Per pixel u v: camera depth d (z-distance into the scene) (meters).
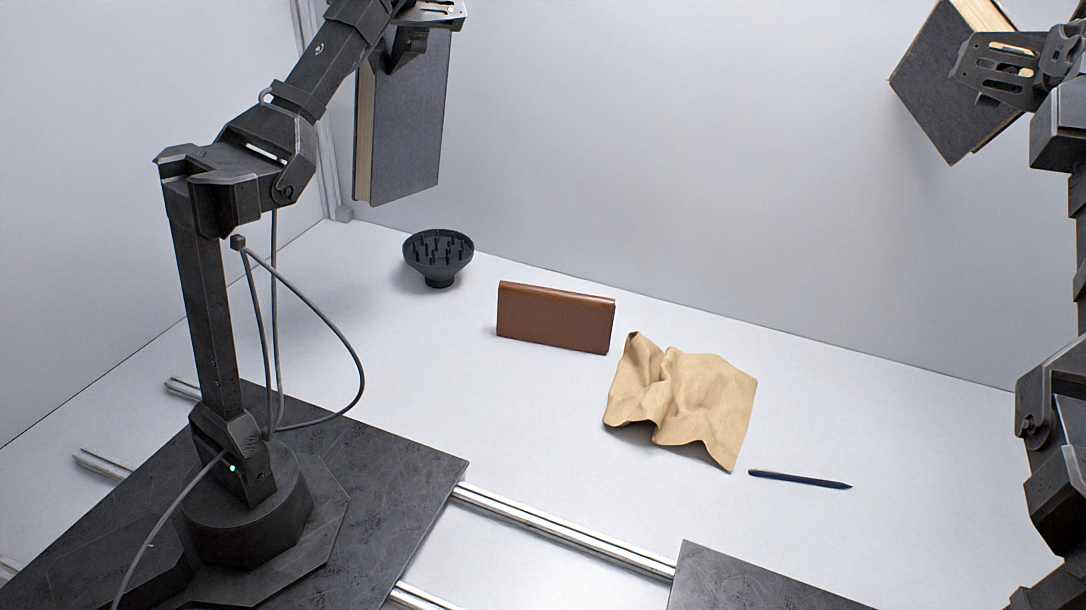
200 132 1.032
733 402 1.001
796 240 1.058
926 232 0.975
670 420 0.963
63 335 0.904
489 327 1.125
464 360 1.053
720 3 0.911
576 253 1.236
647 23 0.962
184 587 0.682
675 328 1.151
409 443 0.873
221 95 1.051
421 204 1.313
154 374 0.989
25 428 0.888
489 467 0.881
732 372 1.032
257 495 0.681
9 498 0.802
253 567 0.705
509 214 1.245
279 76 1.162
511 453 0.902
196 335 0.604
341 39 0.581
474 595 0.734
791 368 1.080
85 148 0.863
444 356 1.058
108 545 0.673
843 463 0.920
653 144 1.061
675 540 0.805
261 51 1.106
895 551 0.809
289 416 0.901
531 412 0.967
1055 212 0.897
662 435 0.935
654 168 1.083
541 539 0.796
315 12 1.163
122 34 0.869
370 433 0.884
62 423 0.903
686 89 0.993
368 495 0.803
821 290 1.090
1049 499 0.320
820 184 0.995
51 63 0.794
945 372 1.086
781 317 1.146
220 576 0.699
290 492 0.704
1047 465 0.329
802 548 0.805
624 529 0.814
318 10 1.158
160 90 0.945
